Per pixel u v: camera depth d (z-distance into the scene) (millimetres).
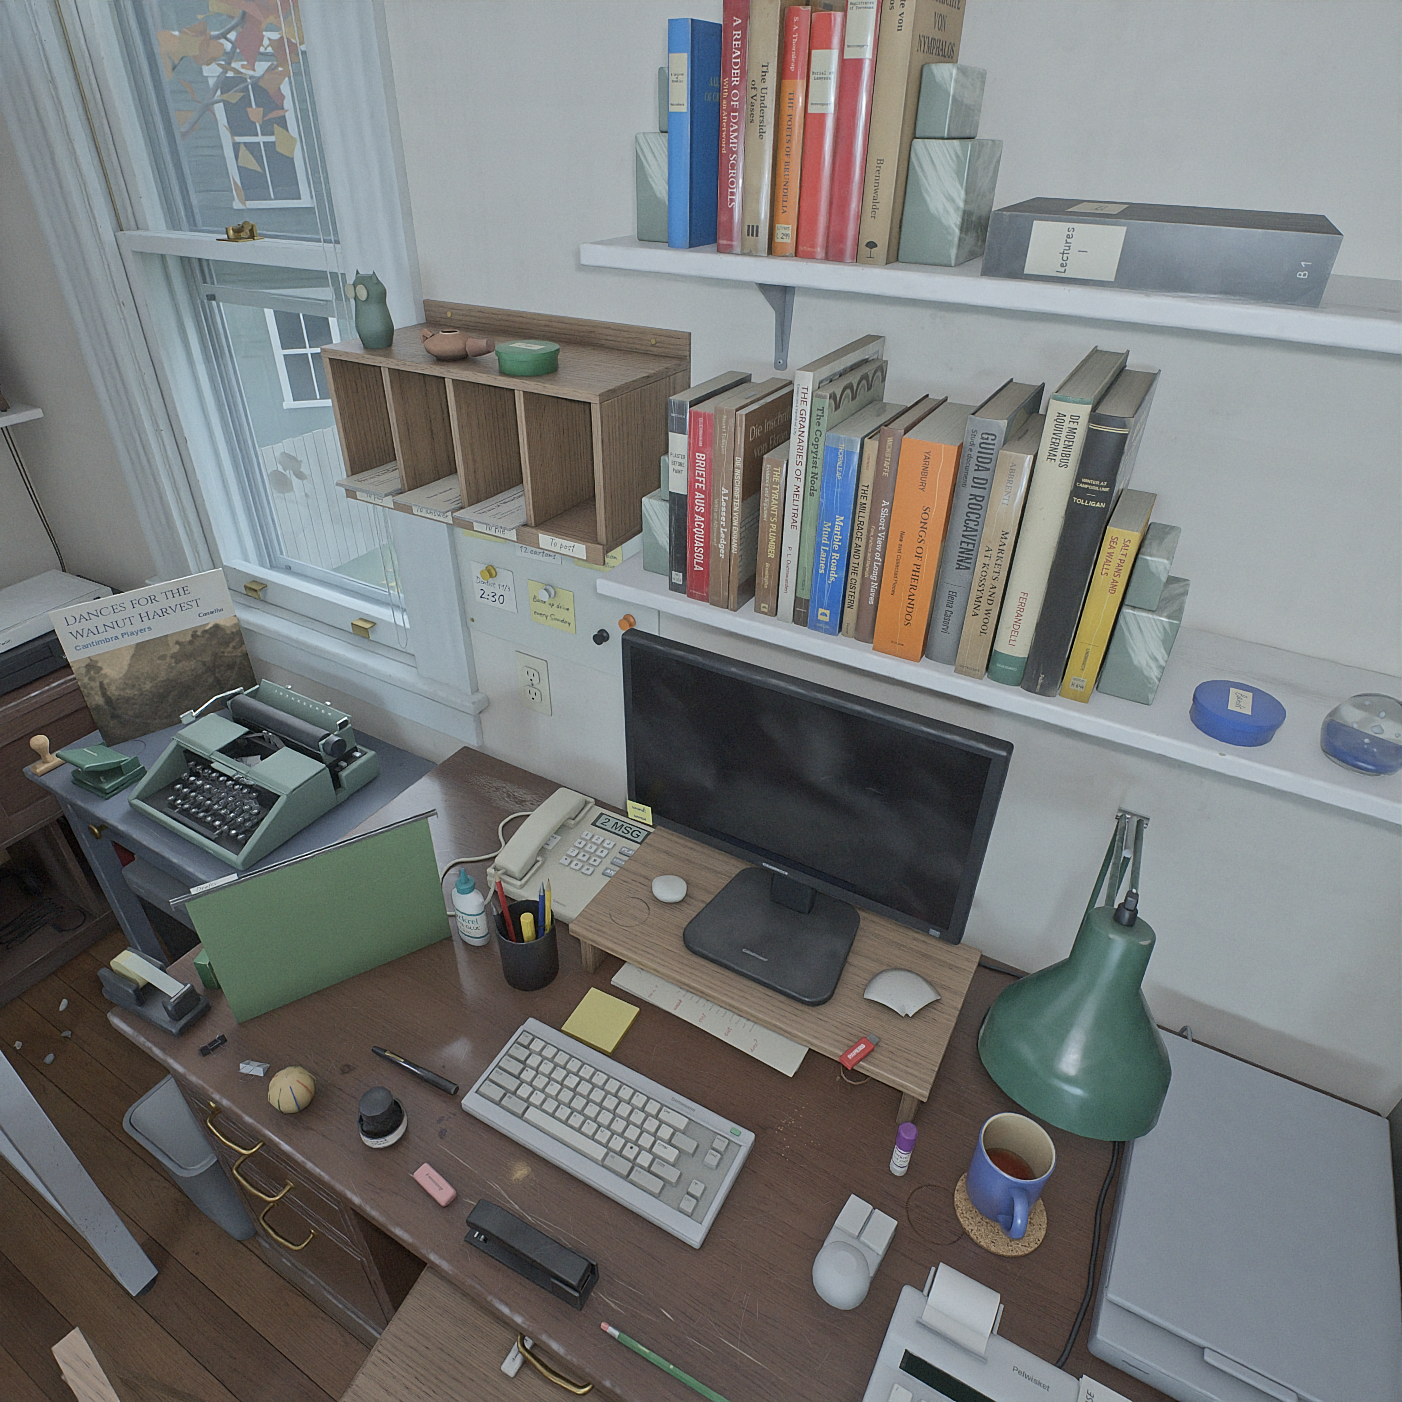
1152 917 1140
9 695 1856
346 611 1783
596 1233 954
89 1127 1808
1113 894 776
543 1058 1109
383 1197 983
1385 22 656
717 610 963
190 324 1751
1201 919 1105
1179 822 1058
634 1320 884
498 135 1078
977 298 681
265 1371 1456
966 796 911
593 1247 942
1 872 2250
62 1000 2069
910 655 875
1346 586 851
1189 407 848
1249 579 893
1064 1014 693
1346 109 691
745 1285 912
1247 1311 837
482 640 1559
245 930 1104
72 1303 1533
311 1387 1439
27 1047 1962
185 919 1834
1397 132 682
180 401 1750
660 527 1001
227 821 1584
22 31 1392
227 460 1907
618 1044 1151
